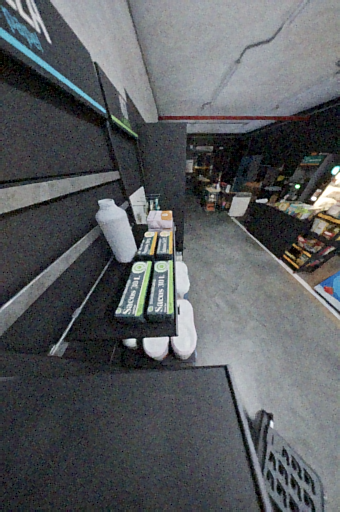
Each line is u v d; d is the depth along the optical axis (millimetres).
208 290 1792
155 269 323
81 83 294
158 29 1200
